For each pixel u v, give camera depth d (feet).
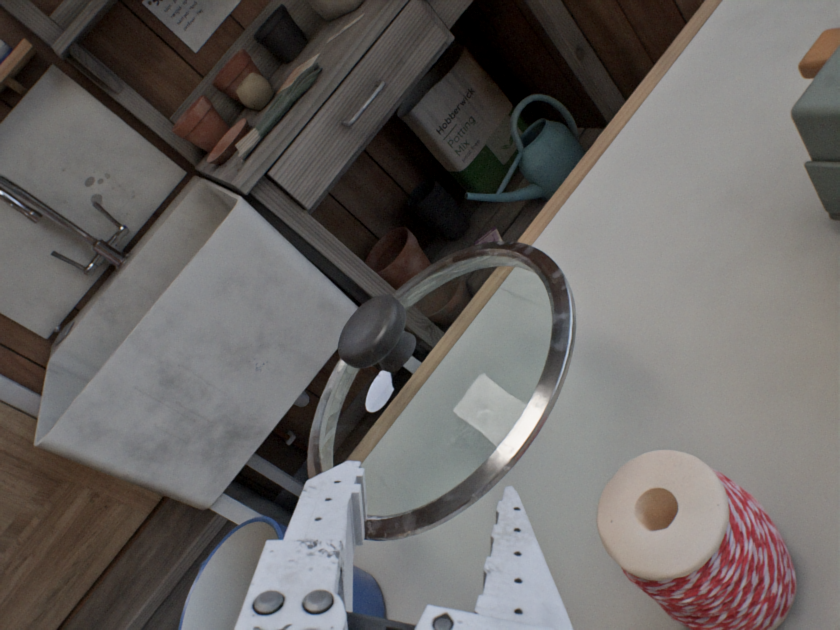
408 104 5.654
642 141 1.454
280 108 3.838
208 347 3.785
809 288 0.959
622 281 1.235
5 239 4.802
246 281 3.776
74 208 4.953
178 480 3.951
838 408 0.831
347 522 0.550
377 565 1.233
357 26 3.947
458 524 1.155
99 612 5.512
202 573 1.153
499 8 5.486
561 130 5.065
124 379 3.601
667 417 0.994
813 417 0.846
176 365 3.723
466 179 5.785
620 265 1.265
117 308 4.937
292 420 6.335
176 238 4.994
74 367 4.890
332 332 4.167
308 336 4.089
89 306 4.980
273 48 4.796
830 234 0.988
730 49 1.433
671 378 1.031
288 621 0.397
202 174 5.008
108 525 5.787
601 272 1.290
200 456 3.975
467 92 5.489
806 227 1.025
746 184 1.165
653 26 4.442
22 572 5.554
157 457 3.839
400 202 6.223
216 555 1.164
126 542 5.973
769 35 1.369
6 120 4.605
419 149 6.161
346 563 0.512
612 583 0.898
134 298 4.971
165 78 5.011
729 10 1.524
